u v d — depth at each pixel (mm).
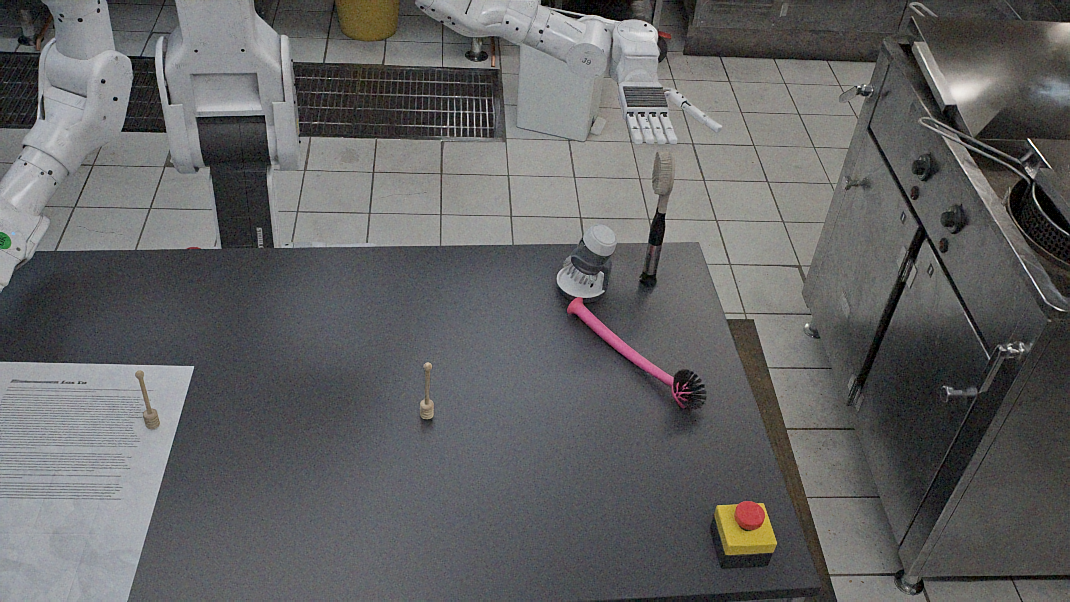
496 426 1579
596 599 1371
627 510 1481
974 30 2334
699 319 1793
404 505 1459
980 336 1978
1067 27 2375
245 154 1862
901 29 4060
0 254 1591
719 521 1421
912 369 2245
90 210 3136
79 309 1696
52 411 1535
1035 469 2031
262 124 1843
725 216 3359
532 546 1424
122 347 1641
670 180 1677
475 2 1871
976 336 1980
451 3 1822
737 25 4003
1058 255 1888
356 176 3367
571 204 3343
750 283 3119
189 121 1808
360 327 1715
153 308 1711
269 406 1574
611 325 1765
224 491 1453
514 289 1814
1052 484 2069
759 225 3337
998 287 1913
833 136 3768
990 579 2398
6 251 1600
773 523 1484
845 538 2453
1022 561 2253
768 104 3900
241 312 1720
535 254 1889
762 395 2774
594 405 1626
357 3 3896
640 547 1437
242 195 1918
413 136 3562
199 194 3234
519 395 1630
